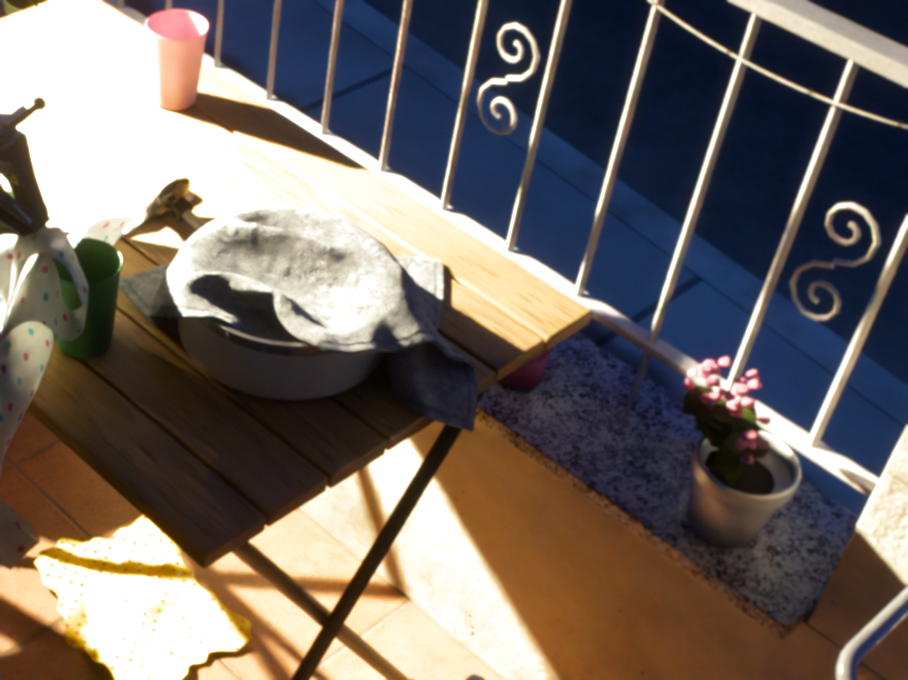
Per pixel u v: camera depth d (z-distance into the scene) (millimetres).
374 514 2294
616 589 1948
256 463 1474
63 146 1850
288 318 1494
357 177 1830
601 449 1886
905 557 1578
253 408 1530
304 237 1574
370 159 2158
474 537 2130
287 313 1494
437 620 2284
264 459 1479
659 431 1913
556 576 2029
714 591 1815
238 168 1835
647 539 1802
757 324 1752
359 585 1786
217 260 1570
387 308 1512
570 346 2027
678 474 1858
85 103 1929
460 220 2060
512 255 2007
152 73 1900
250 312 1531
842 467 1738
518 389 1961
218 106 1934
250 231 1583
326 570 2355
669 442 1899
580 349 2023
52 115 1899
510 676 2203
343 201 1794
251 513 1426
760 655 1800
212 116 1917
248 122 1910
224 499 1438
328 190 1809
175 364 1574
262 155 1857
